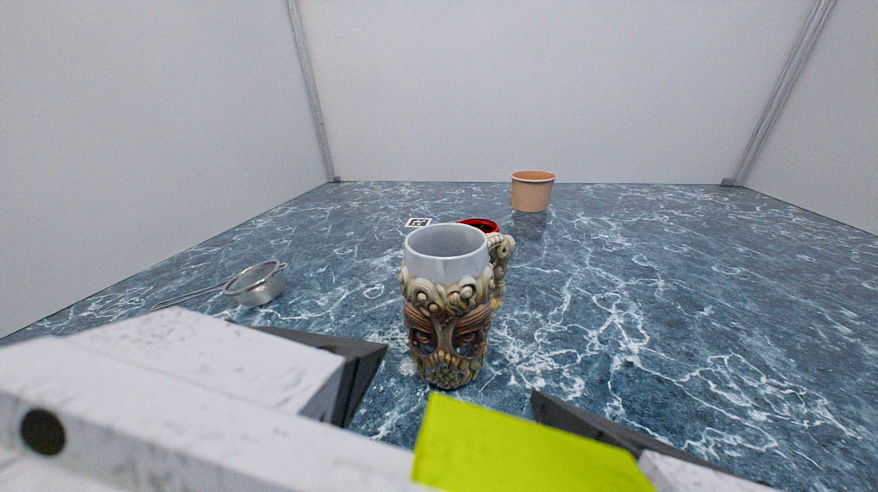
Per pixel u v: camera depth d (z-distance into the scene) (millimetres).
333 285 399
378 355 108
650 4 599
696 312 318
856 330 284
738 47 602
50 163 359
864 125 477
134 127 439
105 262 416
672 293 349
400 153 867
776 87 615
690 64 631
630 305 333
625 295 350
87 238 396
